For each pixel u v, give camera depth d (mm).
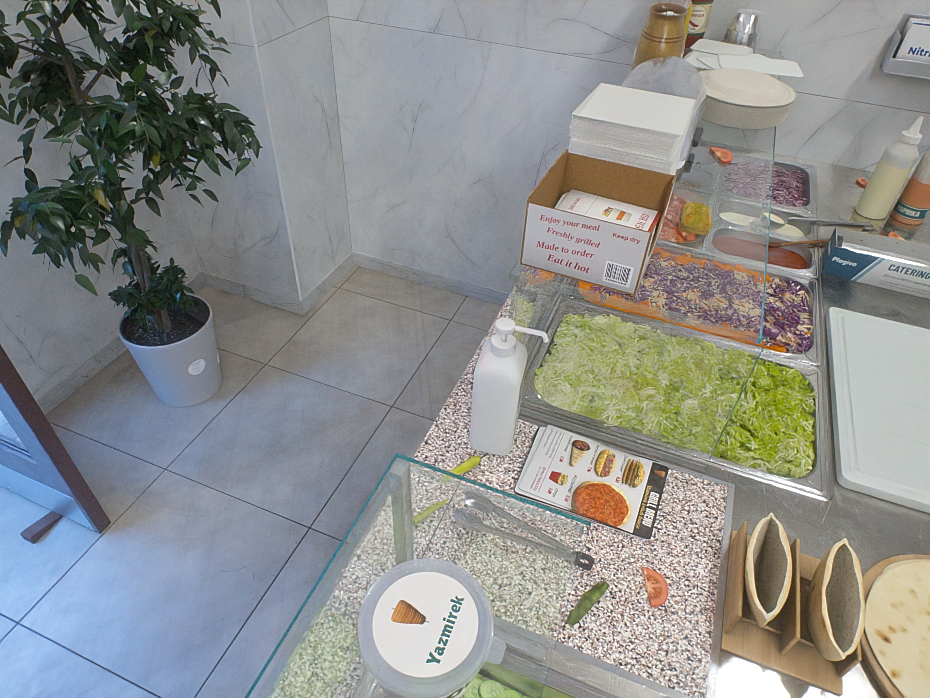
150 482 2029
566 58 2054
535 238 889
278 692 471
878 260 1407
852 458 1040
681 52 1421
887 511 983
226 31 1980
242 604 1741
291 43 2127
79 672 1593
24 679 1575
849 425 1096
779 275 1471
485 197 2497
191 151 1652
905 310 1384
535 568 555
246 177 2334
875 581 875
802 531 950
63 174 2039
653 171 946
